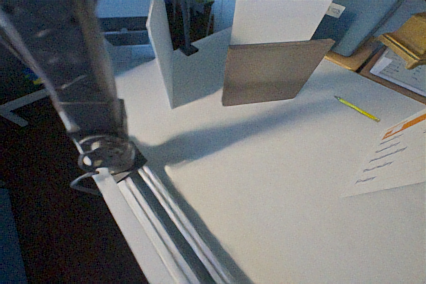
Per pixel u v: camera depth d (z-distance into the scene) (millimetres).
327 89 497
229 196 307
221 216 287
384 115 443
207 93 467
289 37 522
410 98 488
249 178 328
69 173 1084
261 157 356
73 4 93
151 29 262
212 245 262
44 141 1214
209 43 630
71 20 102
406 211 303
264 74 361
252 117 421
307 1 437
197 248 243
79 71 127
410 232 283
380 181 257
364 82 524
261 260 253
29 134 1244
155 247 258
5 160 1119
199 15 2633
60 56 113
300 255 259
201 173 330
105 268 817
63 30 102
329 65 573
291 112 437
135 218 282
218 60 565
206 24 2279
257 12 478
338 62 631
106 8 939
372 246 269
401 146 291
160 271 244
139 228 274
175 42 2115
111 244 873
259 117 422
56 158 1141
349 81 524
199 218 284
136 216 283
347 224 287
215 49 606
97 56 124
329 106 455
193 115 418
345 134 401
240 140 379
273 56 323
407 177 219
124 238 891
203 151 359
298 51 324
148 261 250
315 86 503
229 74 342
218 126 400
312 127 410
